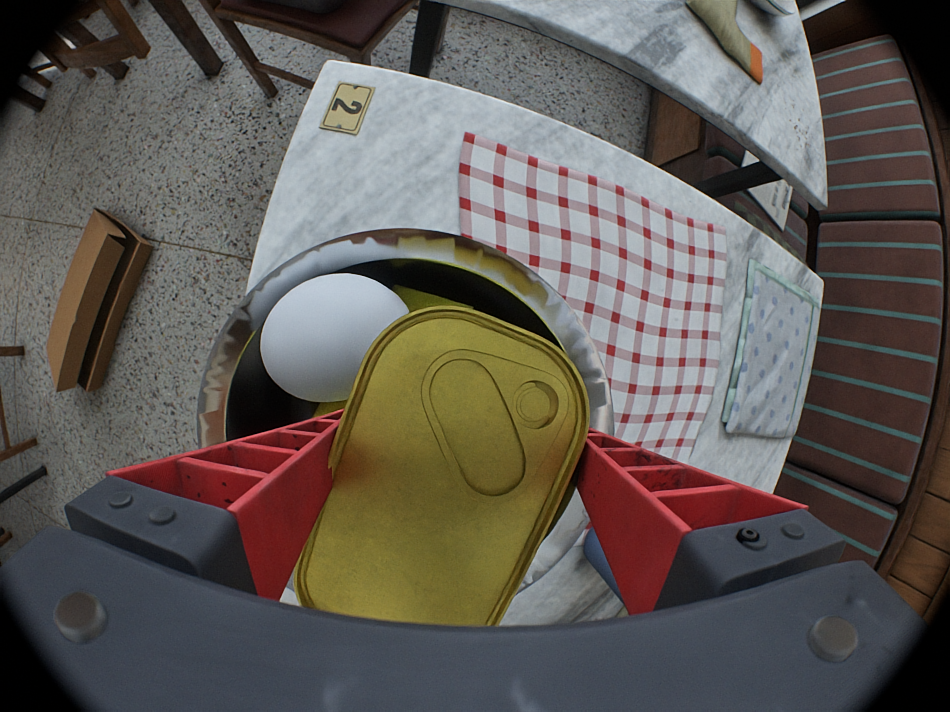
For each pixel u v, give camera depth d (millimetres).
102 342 803
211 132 869
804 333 411
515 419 94
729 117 358
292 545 66
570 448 97
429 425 95
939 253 380
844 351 645
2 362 735
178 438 965
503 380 95
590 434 106
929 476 378
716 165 700
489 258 200
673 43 332
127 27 376
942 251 377
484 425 96
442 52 969
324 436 88
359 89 283
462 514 95
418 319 96
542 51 1024
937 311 394
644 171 344
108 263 721
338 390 175
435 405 95
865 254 594
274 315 167
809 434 705
